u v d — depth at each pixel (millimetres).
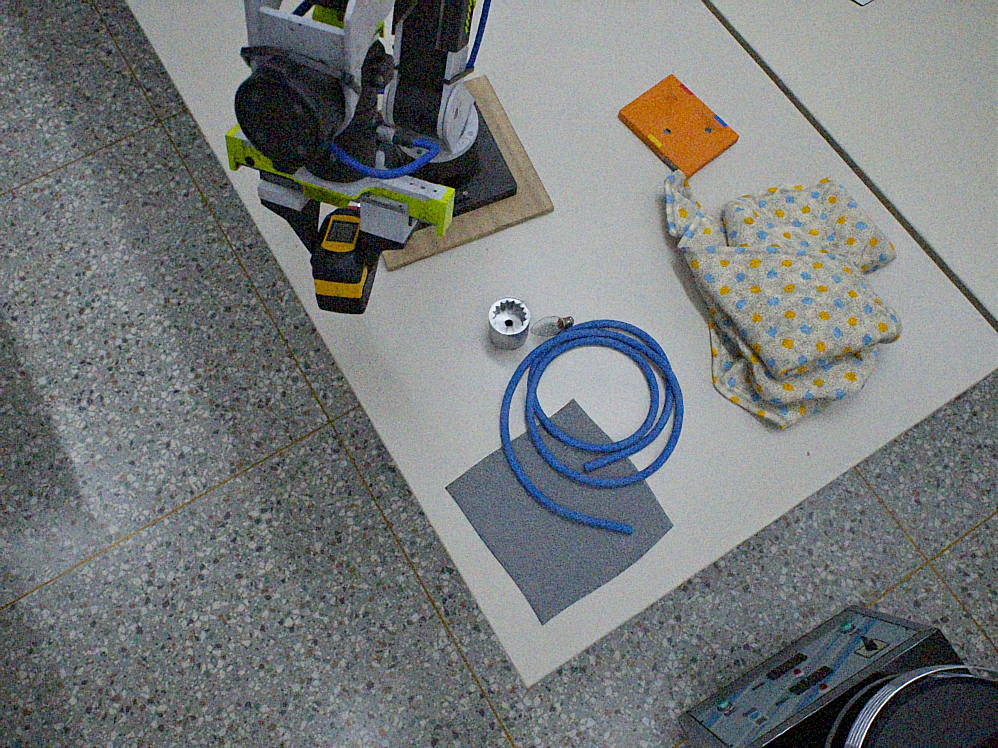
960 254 867
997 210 887
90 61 1887
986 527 1543
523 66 944
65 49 1898
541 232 867
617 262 856
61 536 1504
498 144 895
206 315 1666
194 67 934
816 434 793
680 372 813
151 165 1791
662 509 763
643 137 904
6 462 1551
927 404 806
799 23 974
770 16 977
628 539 751
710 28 969
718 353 816
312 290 837
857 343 753
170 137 1818
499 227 859
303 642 1447
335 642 1448
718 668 1444
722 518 762
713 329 826
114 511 1522
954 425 1613
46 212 1744
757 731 1226
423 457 777
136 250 1716
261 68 458
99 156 1796
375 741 1392
